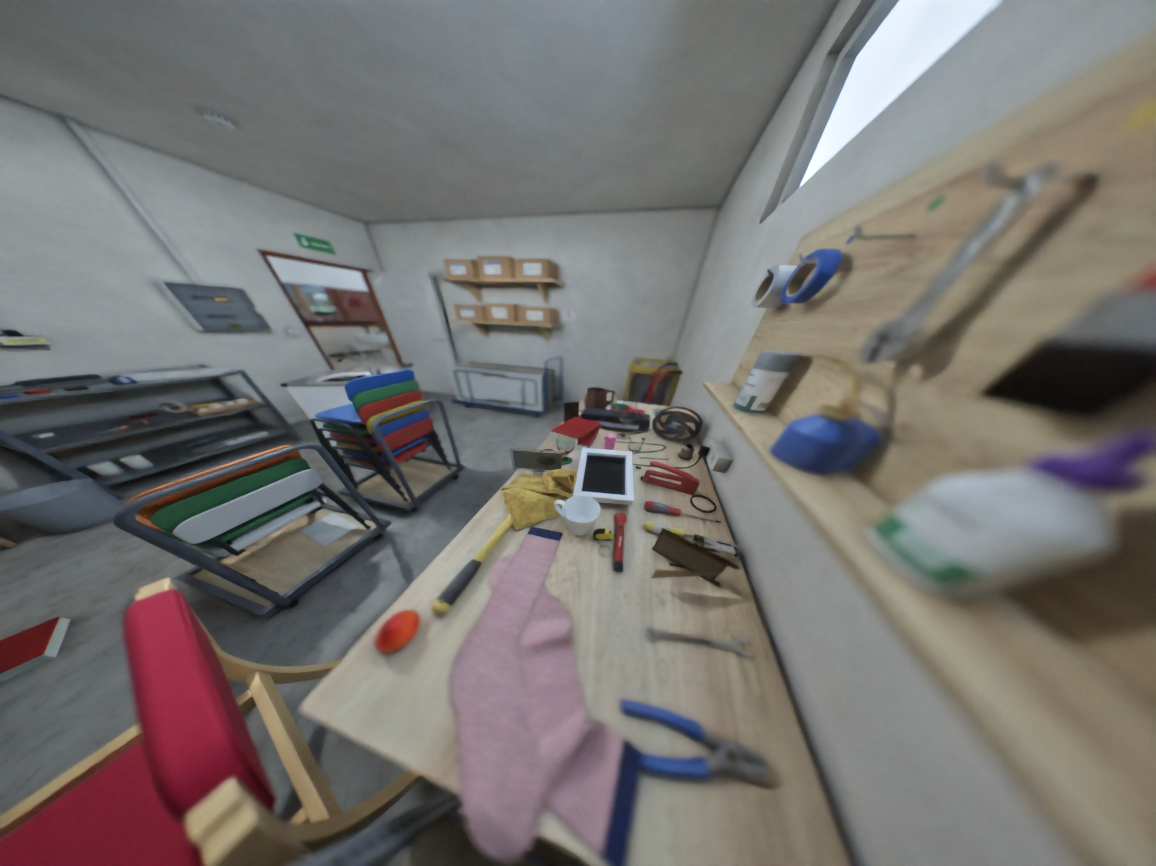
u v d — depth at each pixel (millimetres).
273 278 2157
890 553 196
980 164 252
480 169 1614
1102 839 91
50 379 1382
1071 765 106
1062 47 225
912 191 320
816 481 298
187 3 789
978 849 173
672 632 399
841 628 300
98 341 1529
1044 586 161
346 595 1033
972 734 187
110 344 1565
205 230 1793
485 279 2445
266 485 832
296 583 981
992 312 217
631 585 468
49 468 1458
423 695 321
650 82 976
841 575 315
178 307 1739
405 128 1284
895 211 338
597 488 688
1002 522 145
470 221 2444
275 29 852
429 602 425
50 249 1358
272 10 797
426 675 339
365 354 6590
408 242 2711
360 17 805
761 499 522
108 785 412
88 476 1471
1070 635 149
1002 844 165
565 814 247
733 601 449
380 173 1717
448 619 402
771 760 285
